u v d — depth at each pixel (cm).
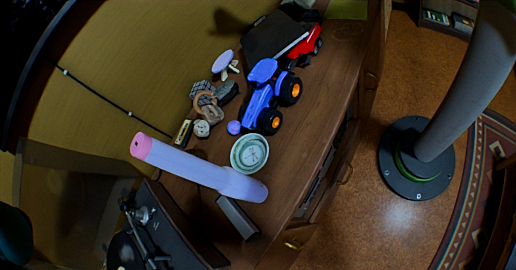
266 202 34.7
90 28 27.4
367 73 51.9
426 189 69.6
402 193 76.3
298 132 38.3
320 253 86.8
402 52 112.7
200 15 50.6
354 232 83.9
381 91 110.6
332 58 42.7
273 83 37.6
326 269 80.6
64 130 30.0
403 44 114.6
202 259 26.9
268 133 41.7
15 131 16.2
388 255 68.2
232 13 59.2
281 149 38.4
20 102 16.5
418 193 71.3
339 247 83.7
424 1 98.1
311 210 65.5
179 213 39.2
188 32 50.2
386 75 113.0
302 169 34.5
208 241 36.1
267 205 34.4
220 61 55.3
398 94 103.2
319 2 57.3
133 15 35.1
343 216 91.0
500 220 26.0
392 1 126.8
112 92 39.1
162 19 42.1
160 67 48.0
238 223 31.3
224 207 34.1
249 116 38.2
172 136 59.6
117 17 31.9
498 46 10.2
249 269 29.5
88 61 30.6
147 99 48.4
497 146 47.7
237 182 25.6
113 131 42.5
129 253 30.7
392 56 116.1
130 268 28.5
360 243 79.3
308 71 44.3
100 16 28.1
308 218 64.5
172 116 57.2
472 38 18.4
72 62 27.0
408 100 97.9
